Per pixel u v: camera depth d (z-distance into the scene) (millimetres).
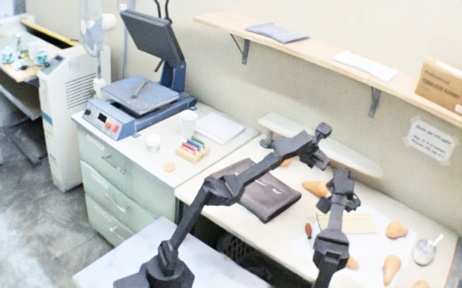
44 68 2206
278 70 1726
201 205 1118
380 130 1477
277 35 1463
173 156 1669
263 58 1757
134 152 1670
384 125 1457
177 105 1971
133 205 1819
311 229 1309
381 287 1102
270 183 1504
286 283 1848
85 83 2377
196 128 1854
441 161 1316
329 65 1291
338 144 1580
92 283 1239
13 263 2051
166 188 1573
